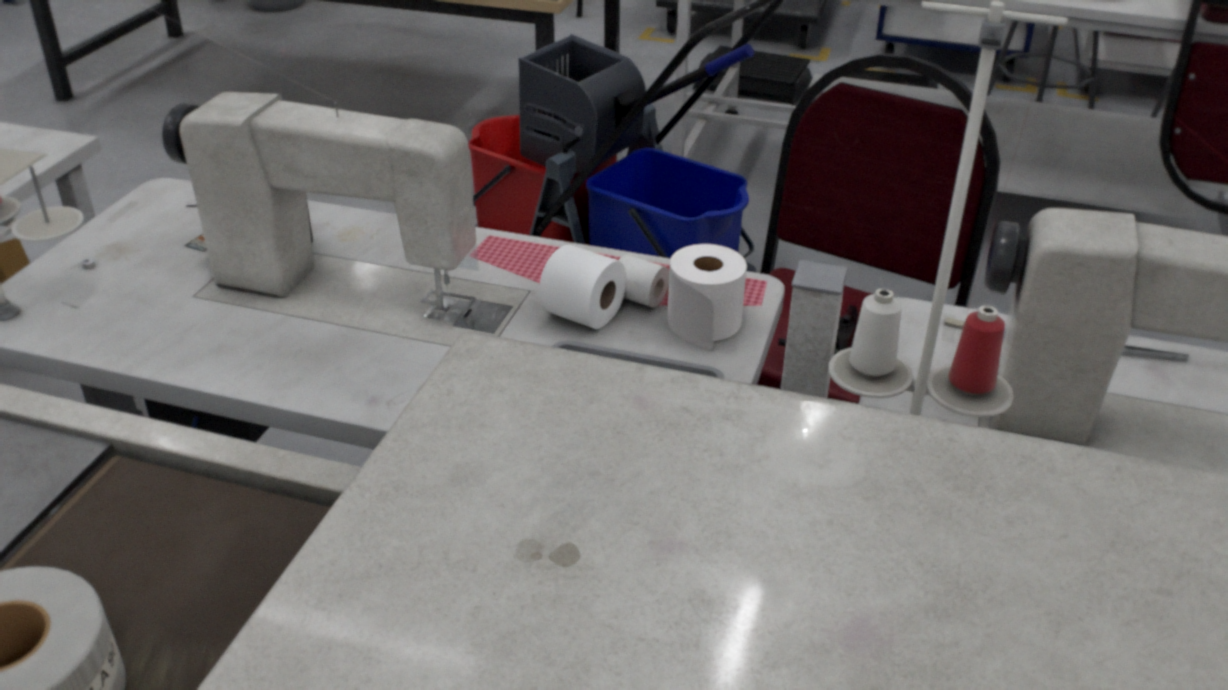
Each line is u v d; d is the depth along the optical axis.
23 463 1.280
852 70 2.201
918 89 3.875
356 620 0.790
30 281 1.796
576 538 0.859
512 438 0.956
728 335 1.677
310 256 1.815
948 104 3.772
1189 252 1.318
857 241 2.294
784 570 0.834
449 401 0.996
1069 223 1.373
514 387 1.014
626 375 1.031
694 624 0.791
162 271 1.823
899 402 1.557
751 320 1.721
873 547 0.854
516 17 3.571
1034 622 0.793
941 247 2.208
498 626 0.788
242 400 1.550
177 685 1.032
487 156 3.002
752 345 1.667
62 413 1.340
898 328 1.346
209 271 1.824
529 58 2.856
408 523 0.871
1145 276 1.329
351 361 1.624
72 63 4.309
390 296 1.767
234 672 0.751
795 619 0.795
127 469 1.277
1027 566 0.838
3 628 1.003
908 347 1.666
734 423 0.975
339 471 1.261
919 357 1.645
